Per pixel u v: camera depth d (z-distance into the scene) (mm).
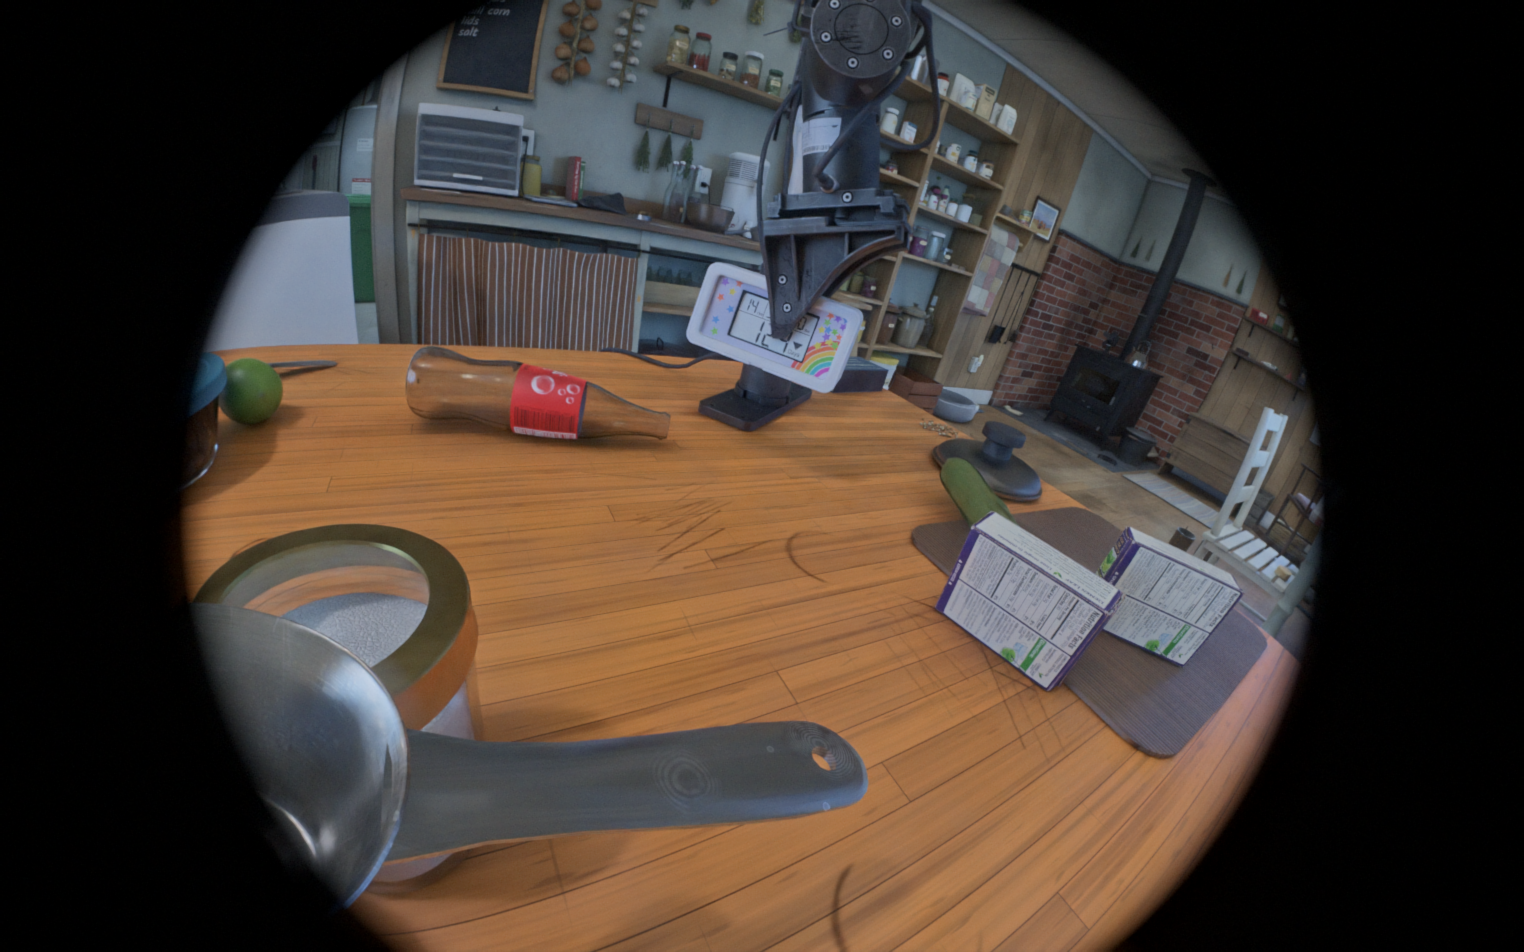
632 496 368
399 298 2050
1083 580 255
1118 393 3826
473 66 1684
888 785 210
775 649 267
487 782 62
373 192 1779
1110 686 289
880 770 216
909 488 491
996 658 298
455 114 1454
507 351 588
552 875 153
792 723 104
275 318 1037
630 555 309
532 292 1774
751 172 2228
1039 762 235
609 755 75
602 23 1804
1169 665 319
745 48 2107
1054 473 3184
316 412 372
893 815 198
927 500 476
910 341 3310
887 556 373
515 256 1709
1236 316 3448
